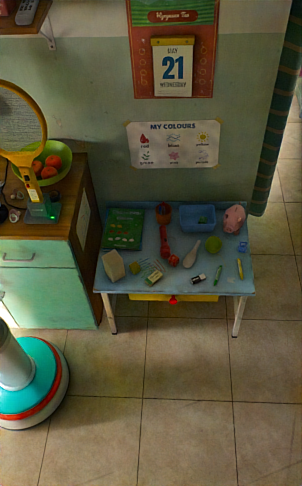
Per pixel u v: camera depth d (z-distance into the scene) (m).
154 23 1.244
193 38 1.252
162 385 1.840
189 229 1.764
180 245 1.745
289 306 2.057
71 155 1.537
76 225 1.512
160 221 1.798
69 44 1.313
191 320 2.032
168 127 1.544
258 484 1.588
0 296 1.667
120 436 1.716
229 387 1.822
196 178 1.743
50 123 1.557
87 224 1.691
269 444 1.673
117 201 1.859
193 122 1.521
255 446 1.671
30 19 1.083
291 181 2.603
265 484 1.587
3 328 1.474
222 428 1.719
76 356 1.943
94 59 1.348
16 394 1.693
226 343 1.950
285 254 2.255
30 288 1.675
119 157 1.673
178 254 1.716
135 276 1.658
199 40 1.278
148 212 1.870
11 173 1.596
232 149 1.612
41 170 1.546
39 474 1.643
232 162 1.664
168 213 1.837
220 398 1.794
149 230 1.804
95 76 1.396
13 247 1.455
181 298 1.675
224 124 1.523
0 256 1.503
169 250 1.685
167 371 1.879
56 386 1.735
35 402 1.670
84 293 1.685
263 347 1.930
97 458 1.669
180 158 1.659
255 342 1.947
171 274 1.656
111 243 1.743
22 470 1.653
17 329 2.043
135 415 1.766
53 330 2.031
